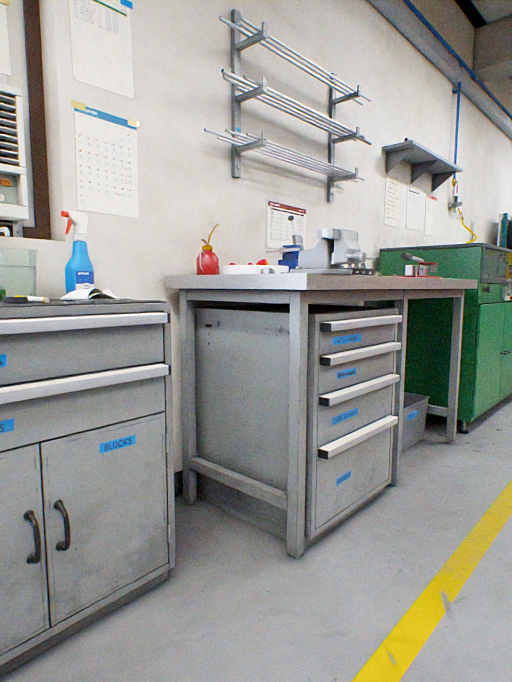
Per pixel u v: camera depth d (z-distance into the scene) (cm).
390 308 169.2
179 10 161.6
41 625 99.0
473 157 405.9
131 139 151.5
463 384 252.4
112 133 146.3
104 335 104.5
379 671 98.0
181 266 171.8
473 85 369.5
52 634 101.1
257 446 152.5
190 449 169.8
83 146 139.5
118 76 146.2
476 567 134.6
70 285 129.9
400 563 136.4
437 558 138.9
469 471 204.4
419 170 309.9
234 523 158.9
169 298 168.9
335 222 248.0
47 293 135.3
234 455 160.7
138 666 99.1
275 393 144.9
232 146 185.4
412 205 318.6
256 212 200.3
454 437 239.2
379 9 261.3
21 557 94.6
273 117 203.4
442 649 104.1
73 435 101.0
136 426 113.1
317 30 222.0
